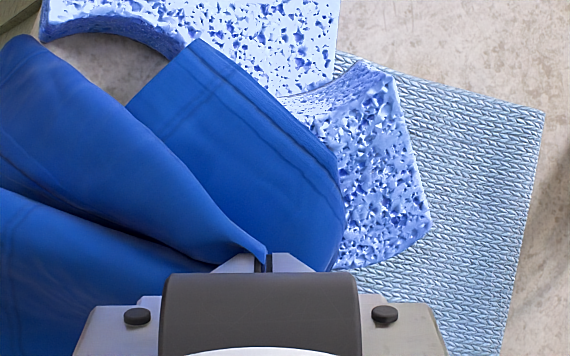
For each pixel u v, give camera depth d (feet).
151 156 0.989
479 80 1.507
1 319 1.116
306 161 1.127
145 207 0.975
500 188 1.491
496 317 1.488
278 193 1.123
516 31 1.535
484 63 1.510
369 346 0.644
